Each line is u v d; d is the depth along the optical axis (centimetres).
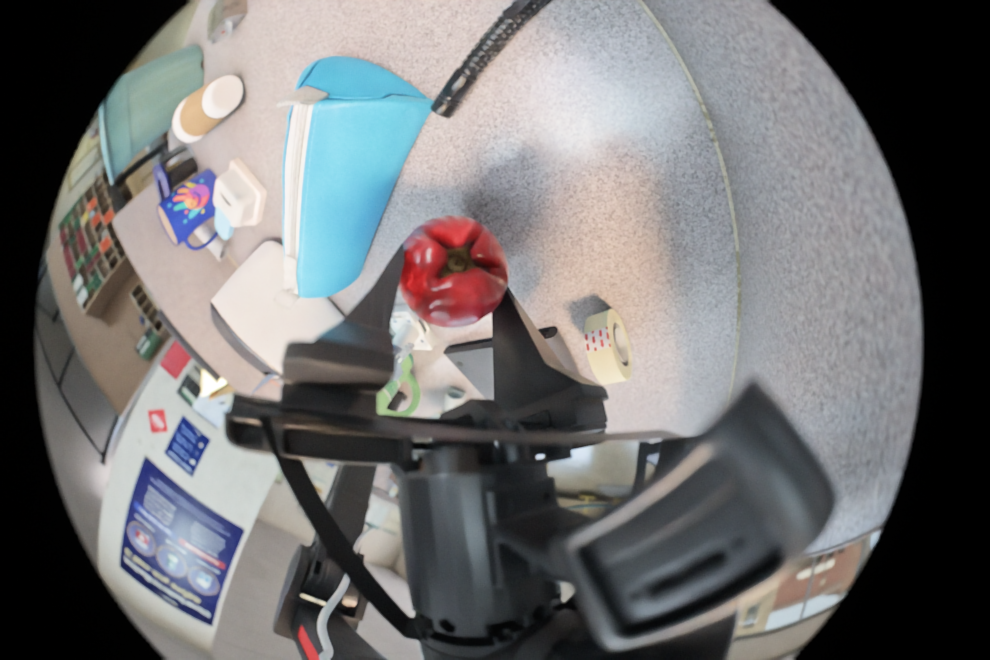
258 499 99.0
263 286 25.8
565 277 19.7
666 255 15.0
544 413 12.4
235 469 94.1
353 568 5.9
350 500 28.3
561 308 22.1
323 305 32.4
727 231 11.5
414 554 6.6
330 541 5.8
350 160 12.7
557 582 6.5
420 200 18.8
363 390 7.3
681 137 9.2
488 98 11.7
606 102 9.7
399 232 21.8
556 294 21.2
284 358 5.2
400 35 8.9
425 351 35.2
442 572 5.9
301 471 6.4
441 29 8.4
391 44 9.5
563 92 10.1
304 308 30.2
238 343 24.3
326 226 17.0
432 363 37.0
